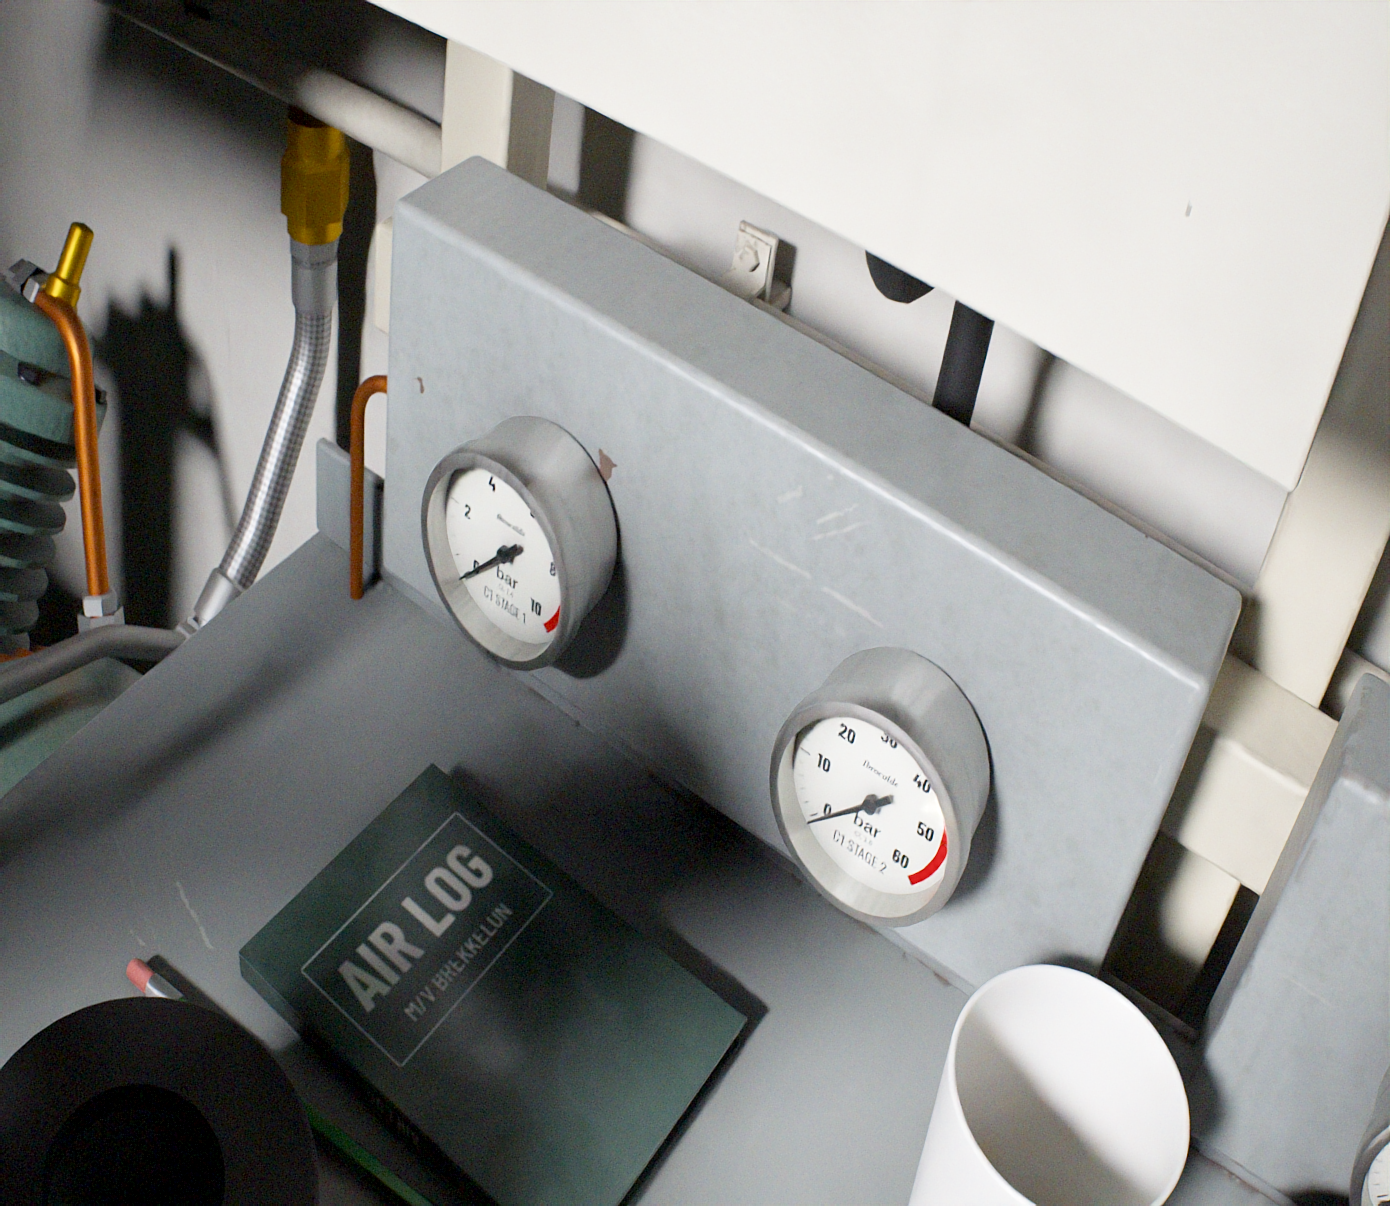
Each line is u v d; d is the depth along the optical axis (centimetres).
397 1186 43.3
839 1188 46.6
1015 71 23.8
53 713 70.1
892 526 41.4
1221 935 64.0
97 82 87.3
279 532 93.5
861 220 26.6
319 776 54.9
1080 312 24.8
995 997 40.7
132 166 88.3
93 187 91.6
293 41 75.9
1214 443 24.3
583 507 45.8
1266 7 21.0
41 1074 35.2
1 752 66.5
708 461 44.3
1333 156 21.2
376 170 76.0
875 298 62.1
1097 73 23.0
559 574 44.8
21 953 46.9
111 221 91.8
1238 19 21.3
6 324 75.6
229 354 89.5
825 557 43.2
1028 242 24.9
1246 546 56.4
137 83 85.0
